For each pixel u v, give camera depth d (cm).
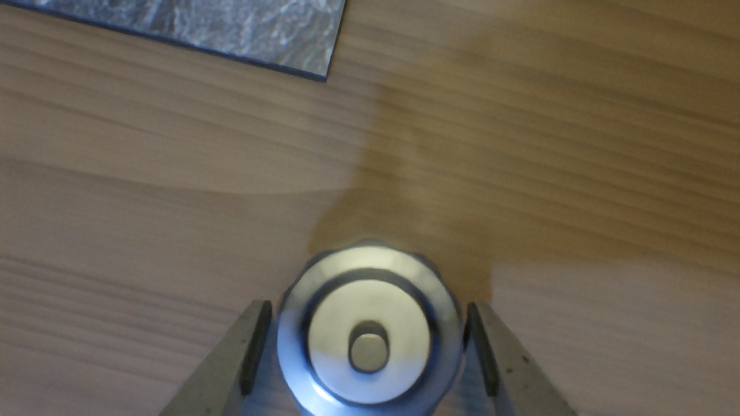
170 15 18.6
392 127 18.7
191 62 18.9
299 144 18.7
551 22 19.1
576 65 18.9
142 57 19.0
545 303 18.2
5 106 18.8
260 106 18.8
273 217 18.5
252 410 17.9
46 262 18.3
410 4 19.1
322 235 18.4
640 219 18.4
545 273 18.3
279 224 18.4
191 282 18.3
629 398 17.9
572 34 19.0
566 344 18.1
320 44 18.5
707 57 18.9
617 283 18.3
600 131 18.7
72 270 18.3
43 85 18.9
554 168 18.6
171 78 18.9
